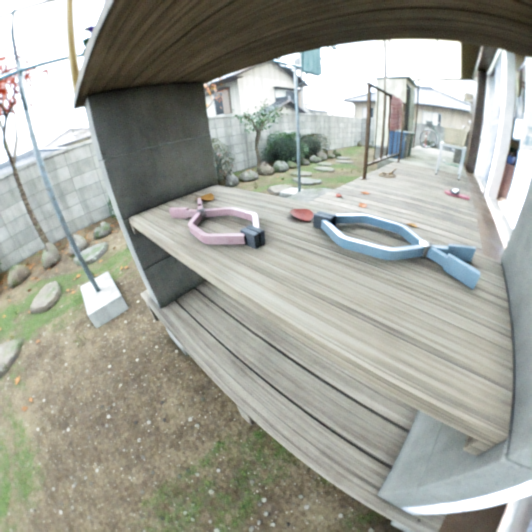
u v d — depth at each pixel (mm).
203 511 492
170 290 837
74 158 2427
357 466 362
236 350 658
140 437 702
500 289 241
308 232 427
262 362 617
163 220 558
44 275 1836
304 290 292
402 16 178
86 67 250
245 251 386
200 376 947
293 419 474
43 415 700
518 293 197
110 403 815
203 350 664
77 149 2409
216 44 320
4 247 2000
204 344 683
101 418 749
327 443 417
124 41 215
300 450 411
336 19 228
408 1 136
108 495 486
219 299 854
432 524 210
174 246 427
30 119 696
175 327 748
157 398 854
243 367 607
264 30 278
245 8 198
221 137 4159
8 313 1338
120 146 525
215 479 588
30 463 482
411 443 335
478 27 125
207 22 226
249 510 499
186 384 914
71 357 1016
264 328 721
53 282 1616
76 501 426
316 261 344
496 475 92
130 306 1371
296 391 535
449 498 150
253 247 390
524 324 159
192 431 738
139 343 1114
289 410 494
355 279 300
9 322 1242
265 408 504
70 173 2464
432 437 262
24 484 386
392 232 406
